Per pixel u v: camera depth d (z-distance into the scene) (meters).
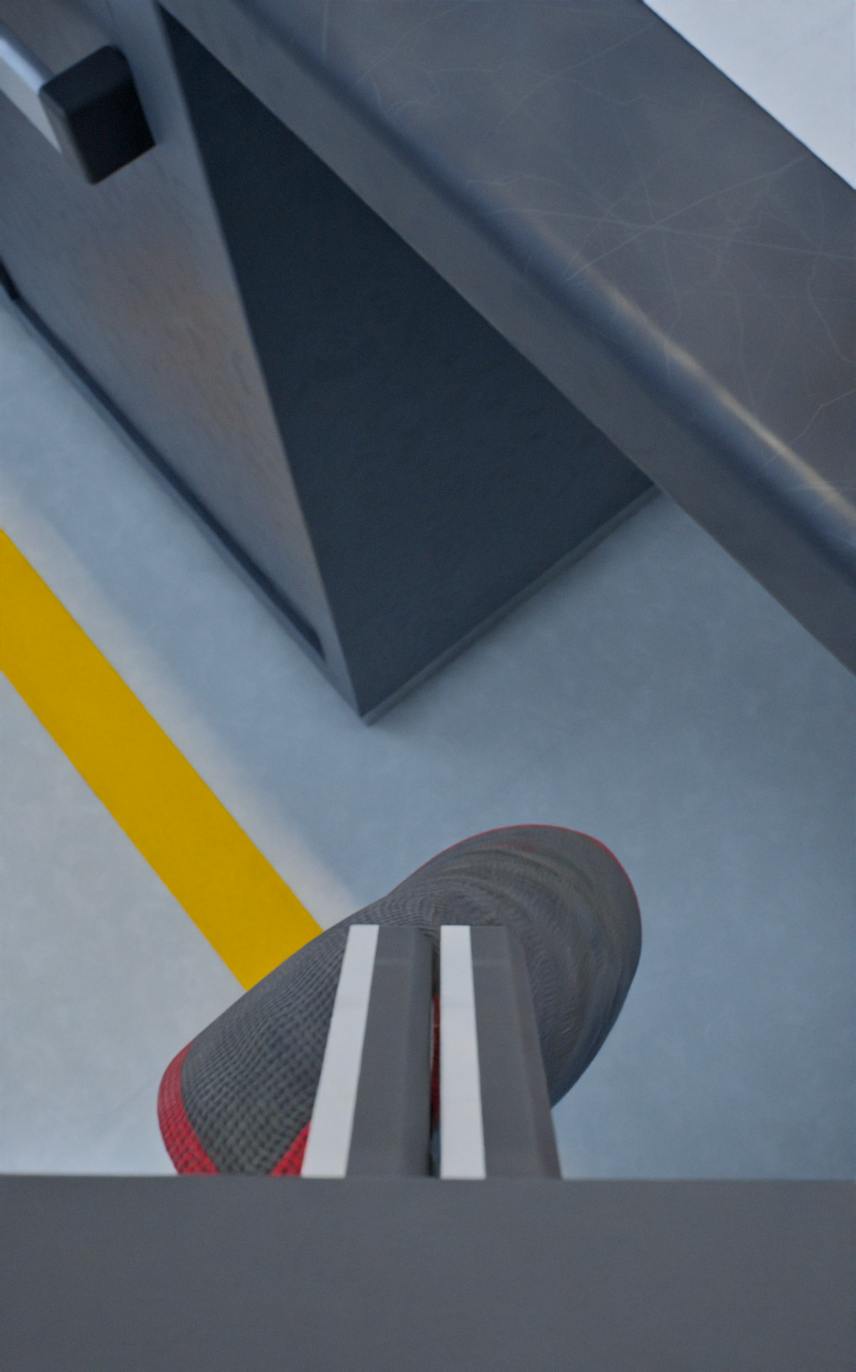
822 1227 0.063
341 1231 0.063
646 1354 0.055
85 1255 0.061
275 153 0.523
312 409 0.709
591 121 0.313
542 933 0.181
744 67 0.316
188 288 0.701
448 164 0.312
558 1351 0.055
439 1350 0.055
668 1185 0.066
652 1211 0.064
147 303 0.821
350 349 0.687
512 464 0.996
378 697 1.239
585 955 0.208
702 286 0.295
